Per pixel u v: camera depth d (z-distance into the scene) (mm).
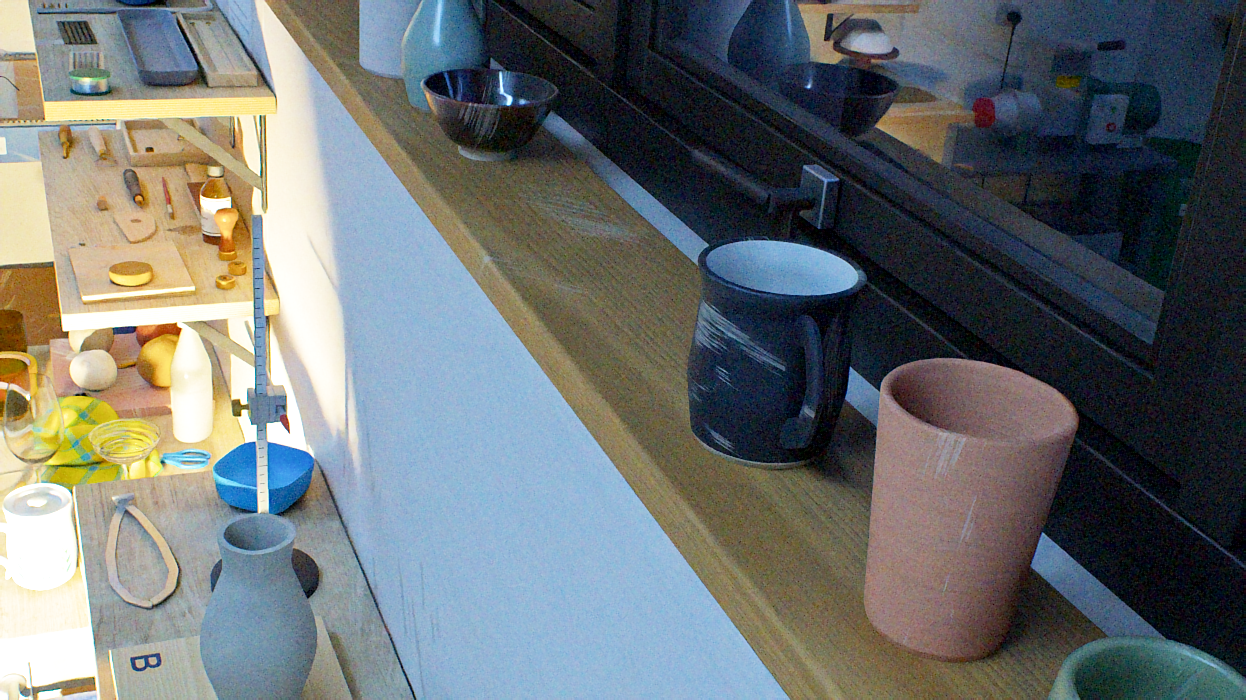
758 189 962
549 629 1003
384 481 1453
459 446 1180
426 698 1364
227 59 1964
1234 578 646
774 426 733
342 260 1554
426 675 1356
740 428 737
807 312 710
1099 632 642
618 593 874
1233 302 634
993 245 818
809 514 712
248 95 1841
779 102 1054
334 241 1585
